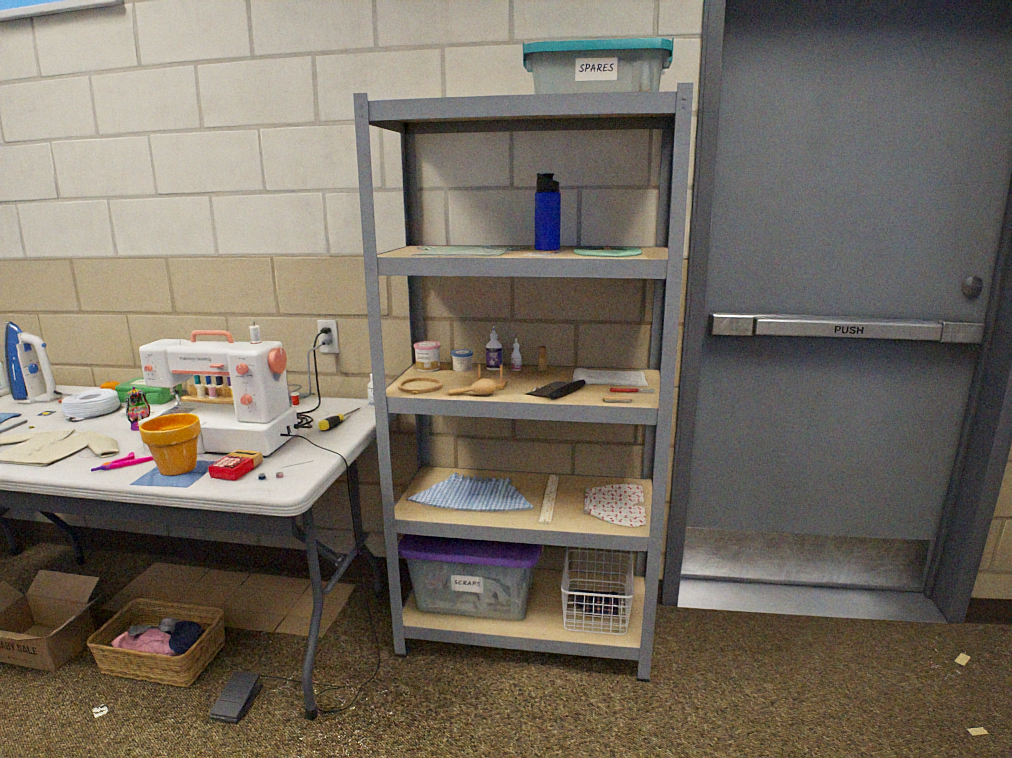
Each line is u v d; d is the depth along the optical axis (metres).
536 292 1.968
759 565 2.296
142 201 2.081
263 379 1.638
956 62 1.726
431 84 1.831
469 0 1.746
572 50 1.464
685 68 1.713
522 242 1.929
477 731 1.695
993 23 1.679
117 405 2.038
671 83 1.730
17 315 2.298
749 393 2.114
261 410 1.657
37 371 2.134
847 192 1.880
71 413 1.946
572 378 1.878
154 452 1.522
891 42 1.739
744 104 1.854
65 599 2.025
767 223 1.945
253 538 2.429
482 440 2.149
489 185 1.893
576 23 1.722
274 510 1.440
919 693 1.775
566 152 1.830
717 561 2.318
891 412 2.057
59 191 2.119
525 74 1.783
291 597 2.272
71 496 1.529
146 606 2.050
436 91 1.835
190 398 2.114
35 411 2.036
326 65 1.859
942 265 1.897
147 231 2.110
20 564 2.453
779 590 2.274
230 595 2.279
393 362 2.114
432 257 1.583
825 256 1.946
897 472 2.114
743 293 2.020
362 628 2.113
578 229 1.893
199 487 1.494
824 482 2.165
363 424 1.903
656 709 1.761
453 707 1.778
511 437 2.130
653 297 1.902
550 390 1.740
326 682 1.871
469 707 1.778
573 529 1.772
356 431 1.847
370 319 1.655
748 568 2.307
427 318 2.051
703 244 1.836
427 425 2.146
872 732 1.650
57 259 2.200
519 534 1.782
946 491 2.106
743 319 1.980
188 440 1.536
